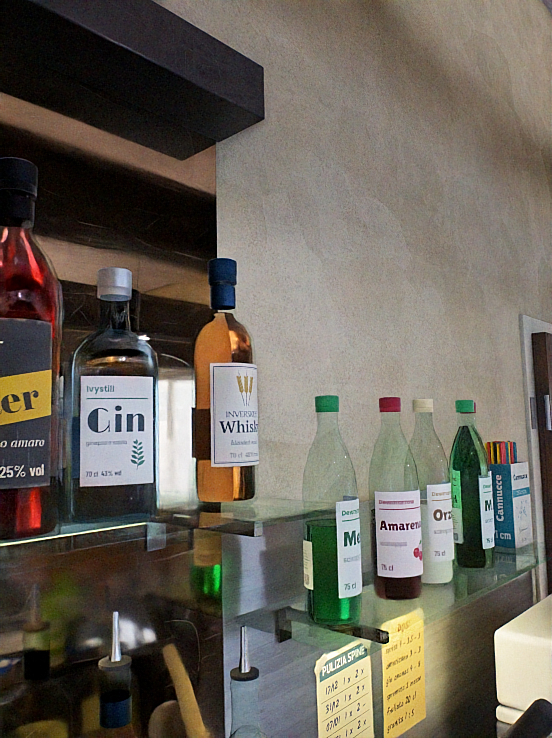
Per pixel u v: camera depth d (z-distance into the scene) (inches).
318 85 42.96
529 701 46.49
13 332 18.03
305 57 42.12
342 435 41.15
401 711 43.04
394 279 48.19
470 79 64.03
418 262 51.42
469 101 63.20
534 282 72.65
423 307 51.32
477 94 65.06
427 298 52.00
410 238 50.78
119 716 22.34
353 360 42.94
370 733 40.07
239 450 26.12
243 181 36.21
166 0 32.96
